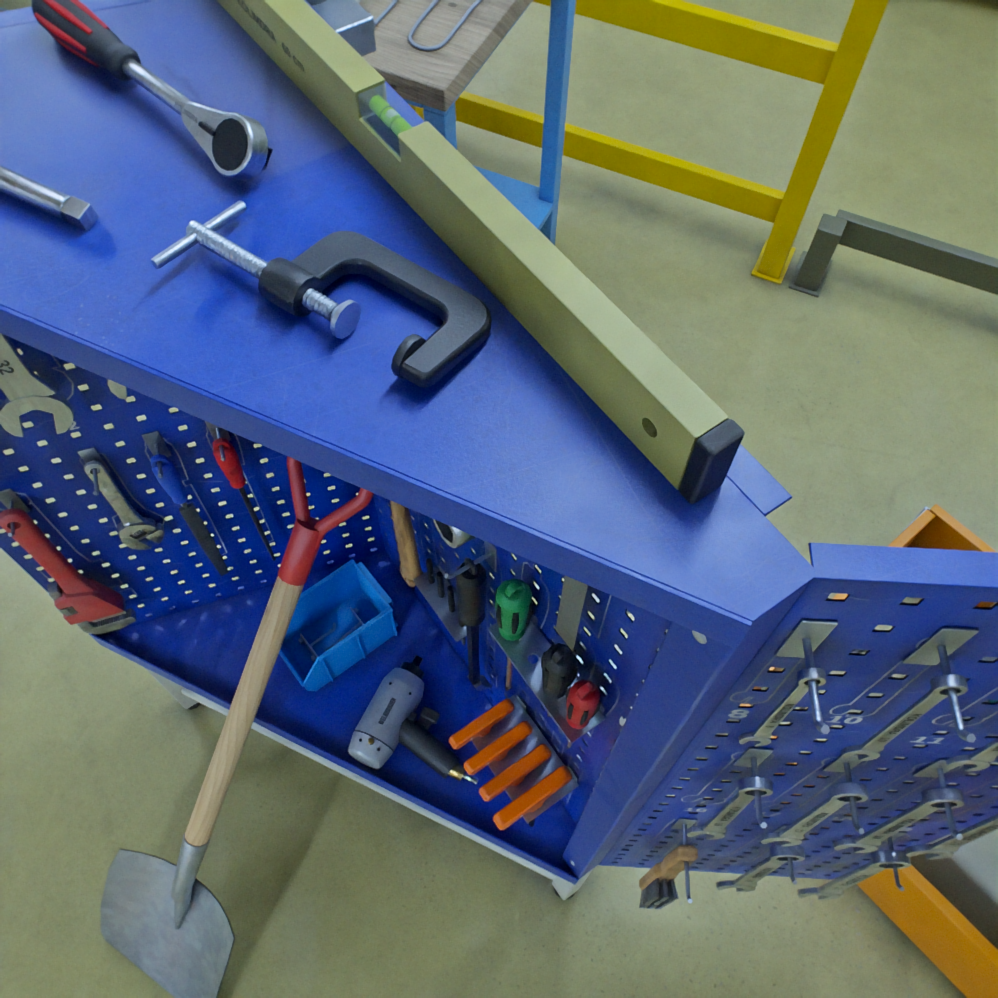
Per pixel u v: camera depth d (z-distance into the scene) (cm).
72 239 55.5
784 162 255.6
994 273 210.6
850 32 175.7
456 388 50.1
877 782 79.7
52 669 179.4
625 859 126.0
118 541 126.6
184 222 56.4
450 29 140.6
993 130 263.2
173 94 58.8
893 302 229.7
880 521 197.8
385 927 156.7
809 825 82.0
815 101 269.1
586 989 152.3
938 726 64.5
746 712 64.1
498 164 254.2
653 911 158.4
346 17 72.3
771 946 155.8
